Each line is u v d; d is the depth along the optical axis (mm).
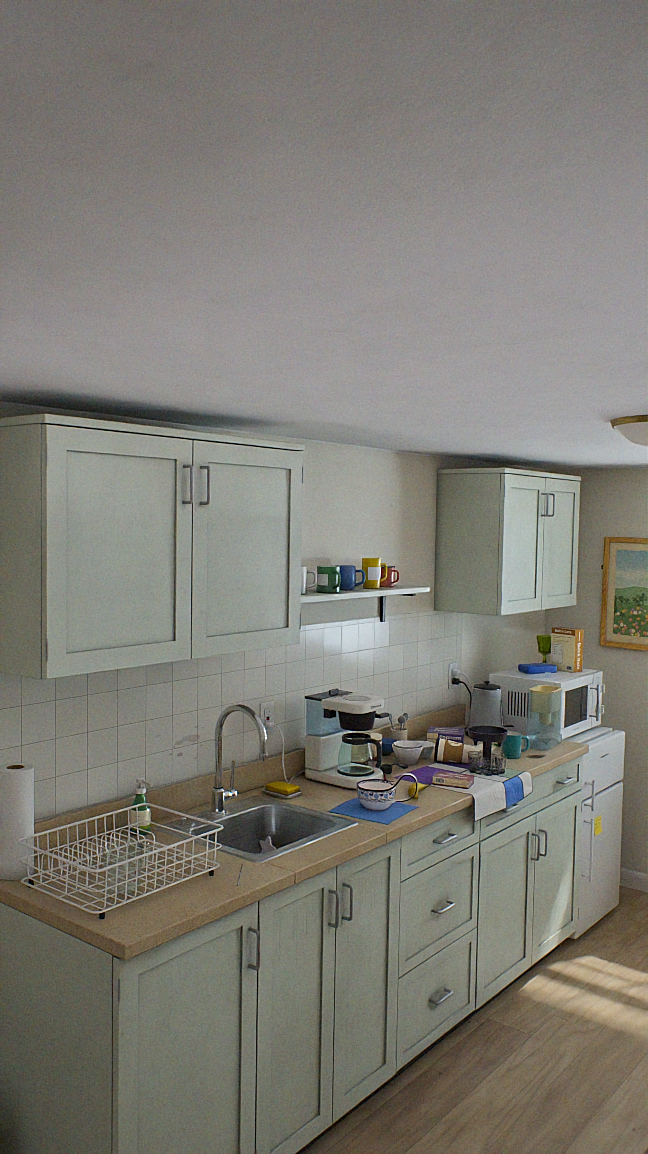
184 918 2168
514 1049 3278
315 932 2598
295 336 1512
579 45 582
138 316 1383
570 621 4924
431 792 3218
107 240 1007
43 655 2194
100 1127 2103
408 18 554
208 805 3029
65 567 2214
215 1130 2322
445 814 3059
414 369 1816
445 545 4080
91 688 2696
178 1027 2205
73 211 914
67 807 2651
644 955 4015
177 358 1738
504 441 3350
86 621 2278
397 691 3934
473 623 4417
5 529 2269
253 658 3227
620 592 4736
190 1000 2231
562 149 743
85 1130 2139
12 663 2271
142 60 610
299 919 2540
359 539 3678
